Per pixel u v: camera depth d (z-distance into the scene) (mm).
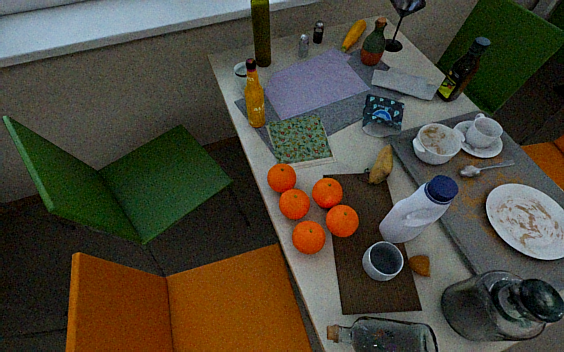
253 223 1520
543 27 1081
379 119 876
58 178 785
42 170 741
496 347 594
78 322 541
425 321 618
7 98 1080
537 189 786
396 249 625
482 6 1242
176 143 1217
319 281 660
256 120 863
